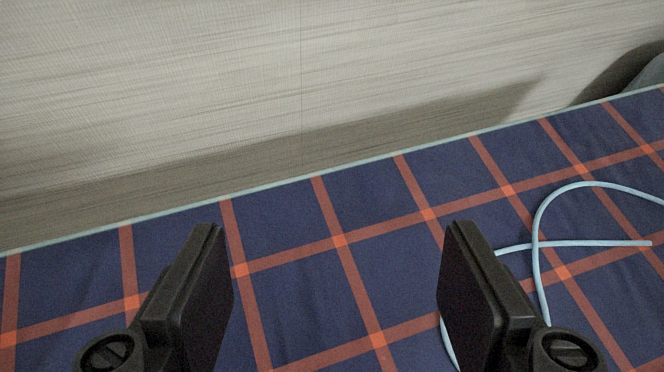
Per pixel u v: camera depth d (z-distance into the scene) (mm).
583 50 626
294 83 486
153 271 309
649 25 626
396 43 484
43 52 355
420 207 351
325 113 553
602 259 333
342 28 439
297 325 293
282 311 298
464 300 98
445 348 290
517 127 407
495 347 83
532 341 81
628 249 340
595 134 407
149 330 79
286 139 573
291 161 624
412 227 340
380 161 376
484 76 599
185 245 101
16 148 434
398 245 331
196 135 507
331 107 546
